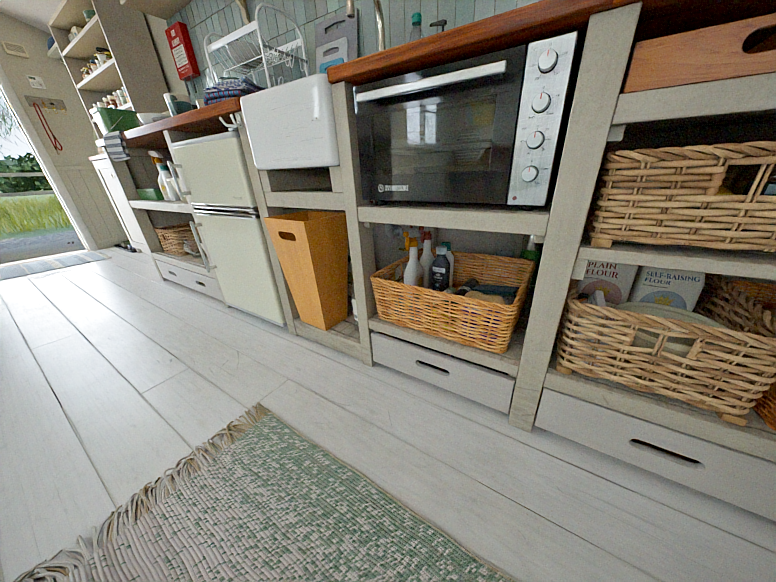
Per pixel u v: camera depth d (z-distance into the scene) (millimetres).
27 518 585
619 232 476
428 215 644
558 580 468
